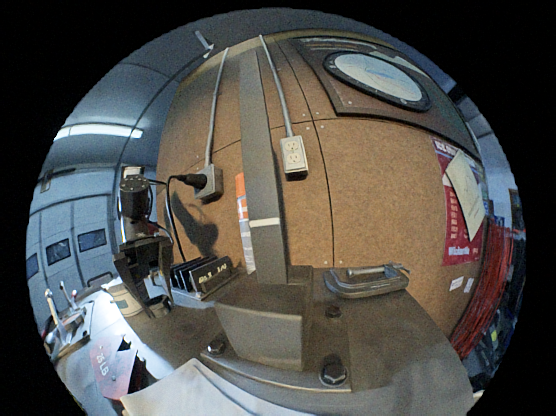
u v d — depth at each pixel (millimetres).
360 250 312
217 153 360
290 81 191
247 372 77
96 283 294
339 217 310
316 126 248
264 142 75
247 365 84
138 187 111
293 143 247
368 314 131
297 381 66
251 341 78
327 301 181
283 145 256
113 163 691
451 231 168
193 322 152
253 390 66
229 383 70
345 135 232
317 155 279
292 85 199
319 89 184
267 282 104
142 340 94
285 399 57
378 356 72
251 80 52
